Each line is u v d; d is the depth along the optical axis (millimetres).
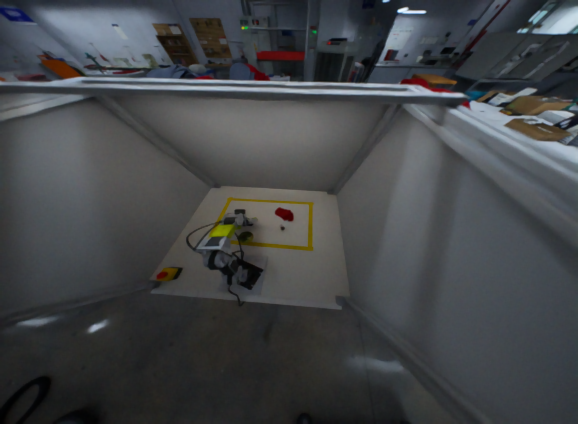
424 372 226
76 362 882
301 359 896
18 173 312
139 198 556
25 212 325
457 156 241
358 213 599
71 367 868
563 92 3697
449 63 7444
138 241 569
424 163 304
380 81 4380
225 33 3766
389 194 409
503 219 180
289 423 748
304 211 876
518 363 157
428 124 267
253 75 1146
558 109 1434
